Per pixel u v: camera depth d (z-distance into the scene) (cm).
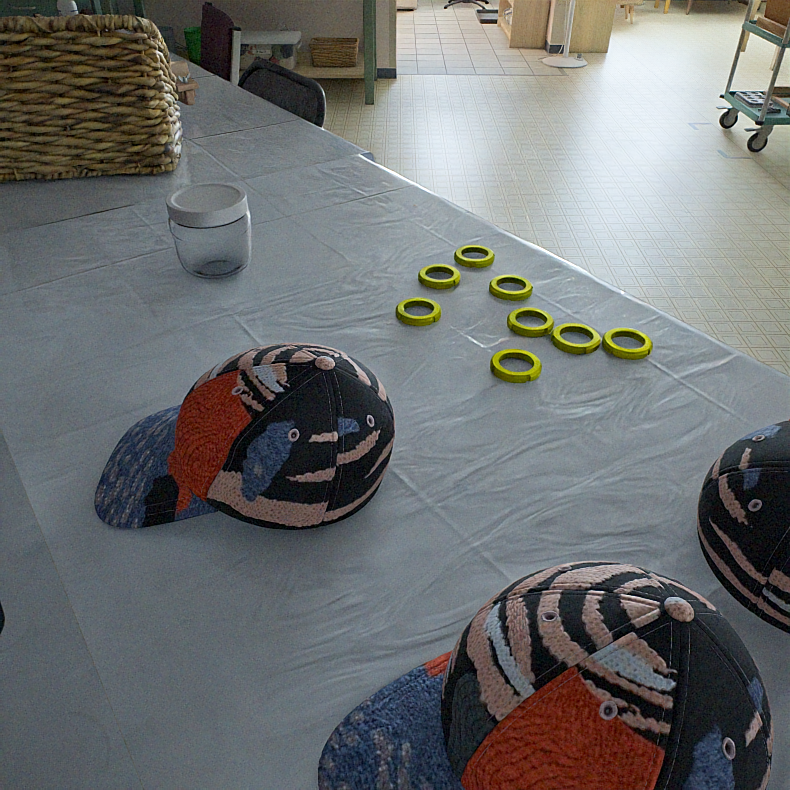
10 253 103.7
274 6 457.2
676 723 36.5
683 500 64.6
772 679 50.5
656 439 71.3
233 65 204.8
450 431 72.1
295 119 157.2
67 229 110.4
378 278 98.2
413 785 41.4
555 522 62.4
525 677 38.9
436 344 85.0
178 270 99.8
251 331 87.1
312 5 456.8
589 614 40.6
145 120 122.3
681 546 60.3
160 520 60.0
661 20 661.6
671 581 43.7
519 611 42.6
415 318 87.8
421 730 43.7
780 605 51.4
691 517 62.9
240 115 159.3
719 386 78.6
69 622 53.8
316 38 443.7
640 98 446.5
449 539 60.7
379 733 45.0
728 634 41.1
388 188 124.8
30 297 93.4
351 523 62.1
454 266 101.2
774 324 230.6
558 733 36.8
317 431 56.8
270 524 58.7
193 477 59.0
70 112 120.0
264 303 92.5
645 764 35.6
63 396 76.4
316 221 113.4
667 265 263.5
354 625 53.9
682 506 64.0
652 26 637.8
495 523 62.2
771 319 233.1
